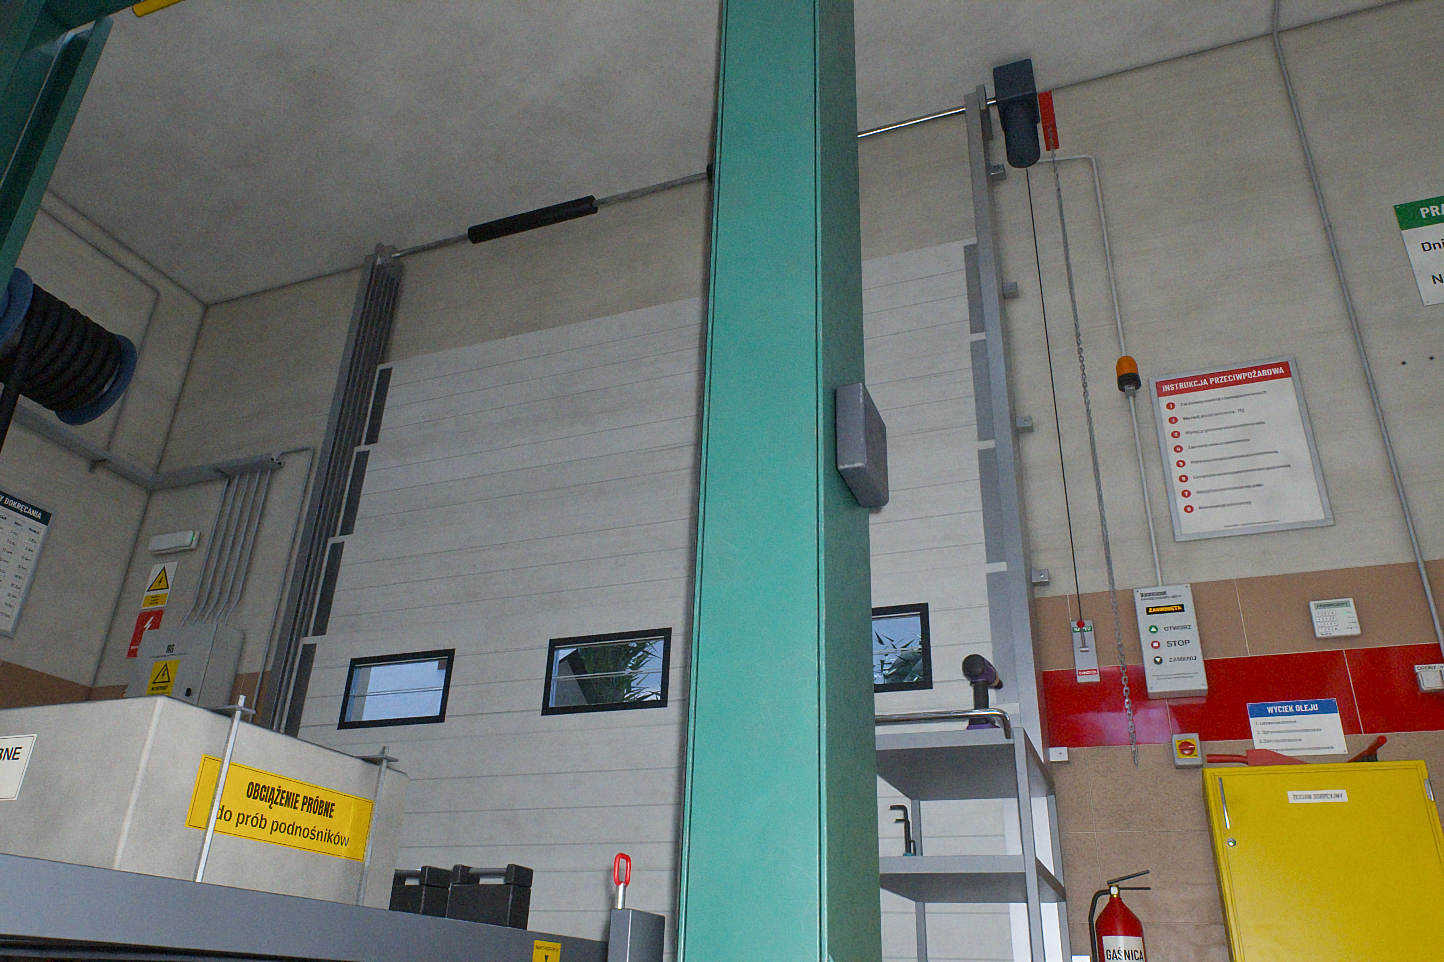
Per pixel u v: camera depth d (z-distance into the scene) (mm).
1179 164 4794
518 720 4612
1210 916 3525
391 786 2430
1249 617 3872
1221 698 3792
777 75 2281
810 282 2007
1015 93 4970
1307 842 3213
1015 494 4087
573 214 5914
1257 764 3415
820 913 1517
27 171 4066
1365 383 4075
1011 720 3787
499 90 5374
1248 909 3197
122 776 1844
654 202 5965
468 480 5440
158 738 1875
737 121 2267
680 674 4412
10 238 3809
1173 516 4122
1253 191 4599
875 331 4940
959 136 5342
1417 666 3587
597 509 4994
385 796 2407
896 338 4880
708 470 1912
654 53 5131
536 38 5076
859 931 1650
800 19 2329
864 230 5314
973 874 2782
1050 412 4516
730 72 2342
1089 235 4813
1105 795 3800
